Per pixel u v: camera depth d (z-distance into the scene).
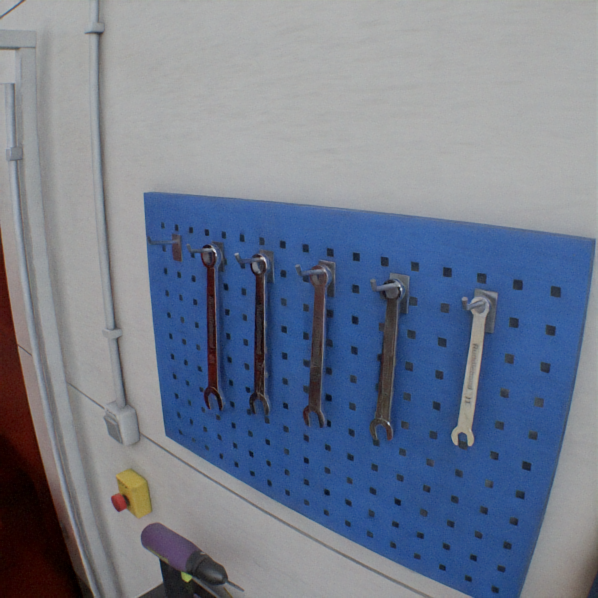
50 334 1.205
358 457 0.664
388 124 0.565
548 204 0.468
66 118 1.054
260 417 0.778
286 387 0.727
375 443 0.667
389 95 0.556
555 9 0.419
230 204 0.727
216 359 0.781
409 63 0.531
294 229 0.659
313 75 0.616
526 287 0.480
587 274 0.438
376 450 0.642
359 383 0.639
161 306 0.894
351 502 0.718
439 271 0.539
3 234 1.468
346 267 0.617
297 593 0.854
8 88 1.030
